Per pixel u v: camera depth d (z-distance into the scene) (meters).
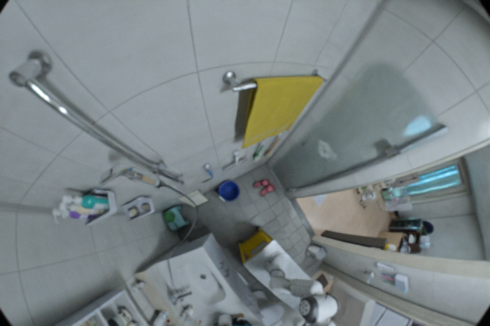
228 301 0.519
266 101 0.346
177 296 0.431
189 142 0.456
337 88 0.486
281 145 1.324
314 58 0.315
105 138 0.154
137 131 0.256
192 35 0.138
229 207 1.579
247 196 1.667
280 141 1.191
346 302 0.672
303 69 0.360
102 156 0.218
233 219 1.520
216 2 0.093
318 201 1.736
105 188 0.320
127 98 0.167
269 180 1.796
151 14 0.067
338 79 0.450
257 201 1.654
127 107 0.183
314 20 0.161
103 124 0.162
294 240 1.463
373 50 0.204
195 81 0.242
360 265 0.614
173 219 1.222
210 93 0.303
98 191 0.280
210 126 0.442
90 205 0.211
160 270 0.548
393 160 0.330
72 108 0.079
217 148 0.638
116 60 0.093
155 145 0.351
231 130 0.549
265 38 0.201
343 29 0.188
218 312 0.459
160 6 0.063
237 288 0.696
